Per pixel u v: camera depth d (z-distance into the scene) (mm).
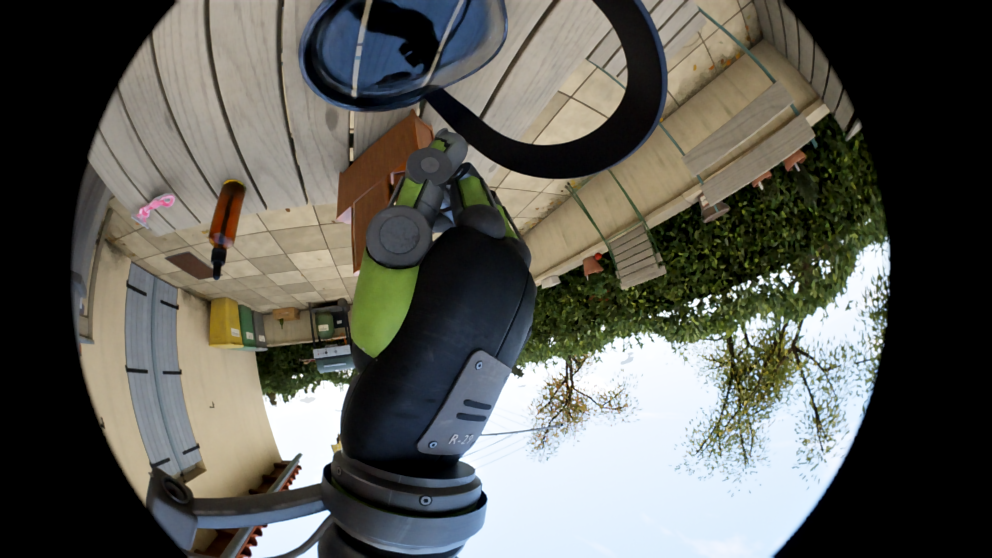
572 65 160
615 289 2138
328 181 241
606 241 1607
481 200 87
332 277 2346
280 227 1227
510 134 253
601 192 1643
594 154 91
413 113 183
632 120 64
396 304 65
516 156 126
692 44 419
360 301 67
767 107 135
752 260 937
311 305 3152
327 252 1785
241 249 1221
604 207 1645
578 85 813
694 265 1306
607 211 1626
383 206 176
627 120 67
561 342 2704
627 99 61
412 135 176
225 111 90
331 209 1286
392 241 72
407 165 80
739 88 453
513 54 146
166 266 775
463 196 91
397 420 56
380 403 56
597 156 90
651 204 1285
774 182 598
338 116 163
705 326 1246
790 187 521
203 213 164
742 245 1007
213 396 1325
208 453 759
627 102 62
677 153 1021
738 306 979
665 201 1186
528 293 92
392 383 58
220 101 76
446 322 65
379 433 54
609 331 2230
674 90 765
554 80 179
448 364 64
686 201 1075
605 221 1659
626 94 60
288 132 155
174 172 86
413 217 76
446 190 111
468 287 69
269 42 62
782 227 658
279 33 62
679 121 929
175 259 801
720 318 1139
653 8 162
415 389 59
